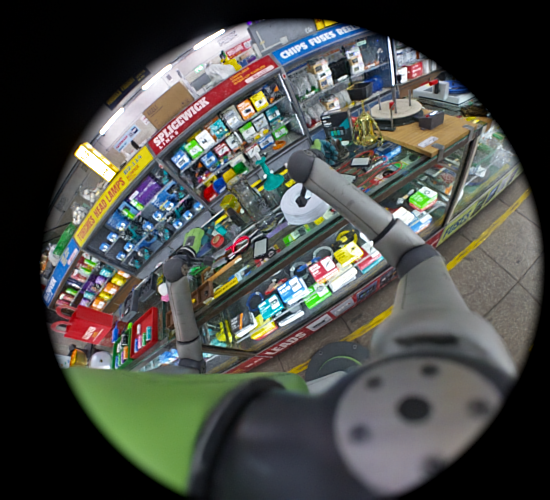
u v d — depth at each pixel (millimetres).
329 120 642
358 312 1266
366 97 452
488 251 1023
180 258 500
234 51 4517
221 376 161
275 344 1092
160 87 4437
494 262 976
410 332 99
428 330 92
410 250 310
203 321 590
